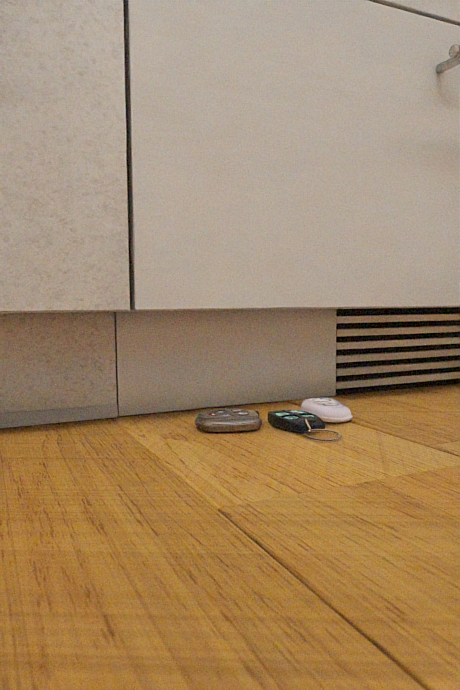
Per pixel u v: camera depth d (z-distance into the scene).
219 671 0.160
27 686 0.154
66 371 0.496
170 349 0.536
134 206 0.447
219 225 0.479
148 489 0.316
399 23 0.546
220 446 0.412
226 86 0.473
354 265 0.543
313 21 0.505
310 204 0.517
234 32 0.473
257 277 0.498
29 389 0.484
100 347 0.507
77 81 0.422
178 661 0.164
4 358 0.473
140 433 0.455
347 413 0.487
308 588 0.208
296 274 0.515
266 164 0.495
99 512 0.282
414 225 0.571
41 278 0.420
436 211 0.583
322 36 0.510
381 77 0.541
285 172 0.503
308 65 0.506
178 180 0.461
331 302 0.534
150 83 0.446
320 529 0.258
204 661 0.164
